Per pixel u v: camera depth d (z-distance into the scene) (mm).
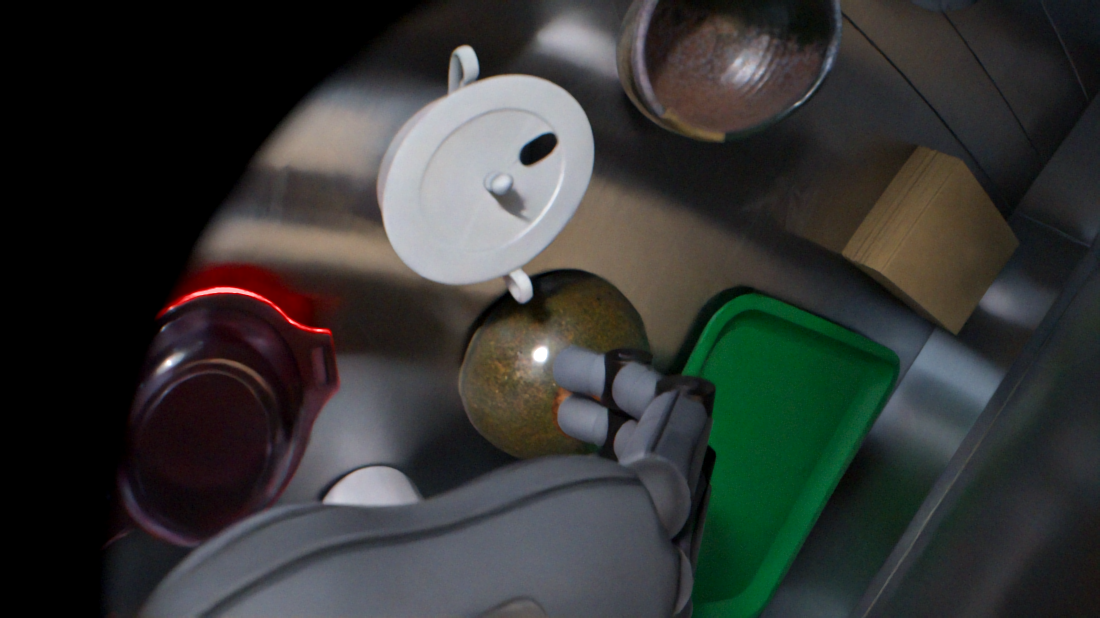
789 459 625
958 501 703
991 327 621
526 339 287
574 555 76
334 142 147
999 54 392
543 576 72
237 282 152
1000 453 674
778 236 417
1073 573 648
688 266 382
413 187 160
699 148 314
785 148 357
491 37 165
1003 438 670
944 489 700
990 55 388
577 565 76
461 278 210
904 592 747
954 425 654
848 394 621
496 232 207
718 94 266
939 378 656
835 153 388
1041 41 402
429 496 344
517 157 187
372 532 54
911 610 744
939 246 481
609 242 323
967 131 453
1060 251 572
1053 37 405
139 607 178
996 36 372
